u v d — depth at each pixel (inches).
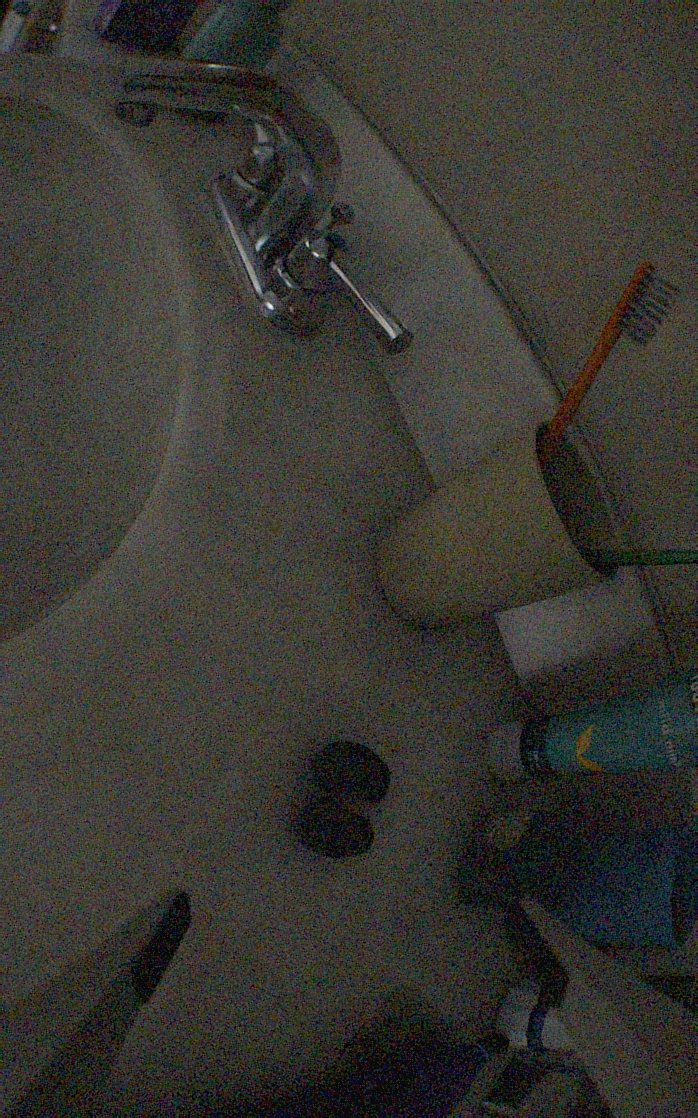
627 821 9.64
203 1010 4.03
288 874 5.80
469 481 7.67
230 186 9.94
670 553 6.39
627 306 5.41
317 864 6.14
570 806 10.54
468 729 9.29
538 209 9.24
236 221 9.80
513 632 11.15
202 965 4.41
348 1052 4.69
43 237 10.79
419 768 8.10
